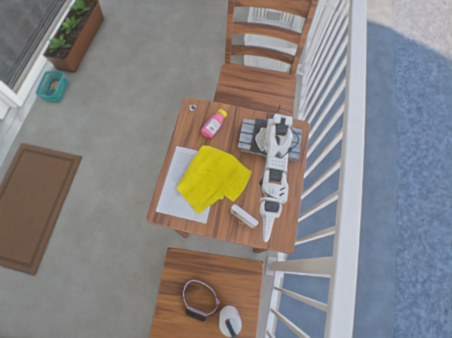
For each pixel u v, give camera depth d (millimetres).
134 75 1962
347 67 896
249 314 1072
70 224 1587
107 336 1397
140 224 1606
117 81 1939
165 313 1061
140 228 1598
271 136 730
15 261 1491
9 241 1530
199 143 1032
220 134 1048
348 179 740
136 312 1444
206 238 1595
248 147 990
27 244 1528
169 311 1064
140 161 1740
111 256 1537
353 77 859
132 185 1684
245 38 1803
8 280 1466
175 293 1088
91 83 1926
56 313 1422
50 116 1825
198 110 1080
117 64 1991
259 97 1418
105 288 1478
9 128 1777
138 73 1969
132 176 1704
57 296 1451
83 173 1697
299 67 2036
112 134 1796
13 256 1500
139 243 1569
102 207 1630
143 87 1929
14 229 1555
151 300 1468
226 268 1129
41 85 1823
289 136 732
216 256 1144
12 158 1711
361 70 870
